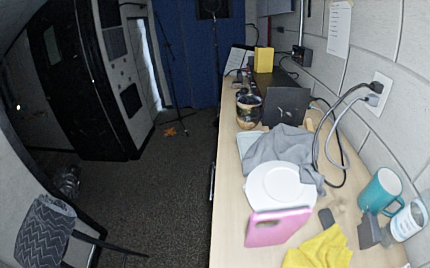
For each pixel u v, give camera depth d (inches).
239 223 11.32
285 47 39.45
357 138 15.95
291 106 19.23
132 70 61.12
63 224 13.75
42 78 36.38
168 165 64.15
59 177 44.05
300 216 6.26
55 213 13.60
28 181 15.97
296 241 9.57
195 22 67.29
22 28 22.26
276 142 17.71
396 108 9.41
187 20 65.54
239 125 20.49
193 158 66.93
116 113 52.17
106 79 44.38
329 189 12.73
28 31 22.06
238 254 9.34
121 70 53.22
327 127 20.36
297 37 30.73
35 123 58.04
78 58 35.52
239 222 11.38
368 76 12.90
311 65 26.82
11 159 12.15
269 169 12.74
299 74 33.02
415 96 6.84
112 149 60.41
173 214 46.82
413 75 6.63
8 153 11.48
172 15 65.79
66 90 41.72
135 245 37.19
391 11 6.54
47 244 9.77
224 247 9.83
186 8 61.61
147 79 82.61
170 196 52.35
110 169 62.20
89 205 46.35
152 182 57.18
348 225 9.53
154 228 42.50
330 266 6.51
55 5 21.44
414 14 4.04
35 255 7.08
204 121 88.98
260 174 12.48
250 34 74.21
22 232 8.34
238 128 21.16
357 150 15.91
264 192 11.04
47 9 20.87
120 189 53.91
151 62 84.83
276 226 6.86
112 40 42.67
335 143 17.62
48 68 34.51
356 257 7.16
